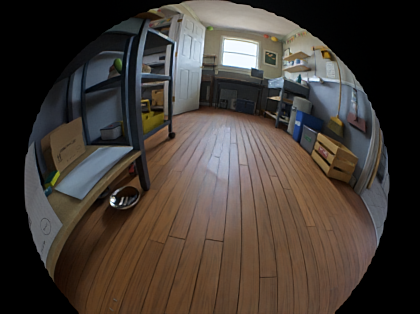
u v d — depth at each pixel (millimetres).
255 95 3019
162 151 950
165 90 1818
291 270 343
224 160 895
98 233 397
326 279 276
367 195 705
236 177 749
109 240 387
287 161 986
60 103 329
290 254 393
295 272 334
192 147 1028
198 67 2096
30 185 77
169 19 1168
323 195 670
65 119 429
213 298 288
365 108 396
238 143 1171
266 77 2652
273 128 1915
